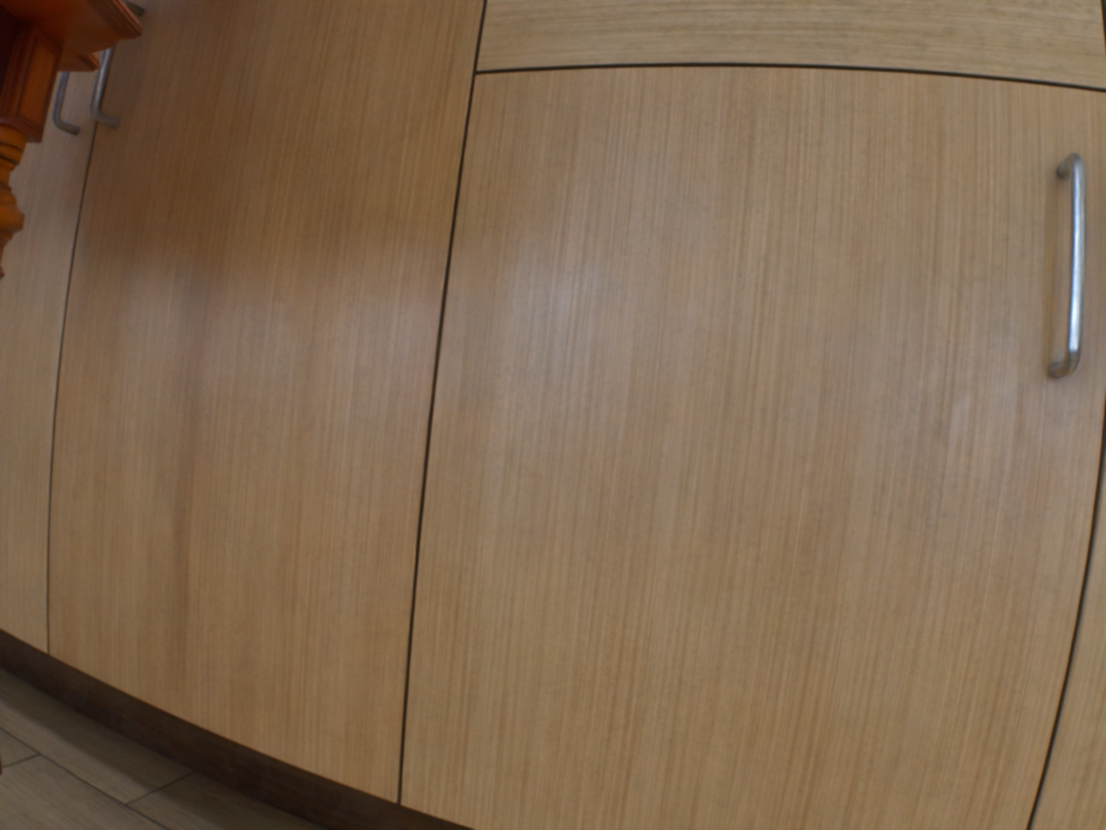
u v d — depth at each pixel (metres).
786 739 0.476
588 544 0.525
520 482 0.542
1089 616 0.416
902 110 0.462
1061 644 0.421
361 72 0.599
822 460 0.476
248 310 0.627
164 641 0.655
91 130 0.716
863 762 0.459
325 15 0.615
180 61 0.673
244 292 0.630
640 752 0.508
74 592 0.701
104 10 0.437
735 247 0.497
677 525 0.505
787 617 0.480
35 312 0.734
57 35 0.471
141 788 0.692
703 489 0.500
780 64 0.491
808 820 0.468
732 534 0.493
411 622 0.572
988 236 0.444
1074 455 0.424
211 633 0.634
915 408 0.458
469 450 0.555
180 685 0.648
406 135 0.582
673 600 0.504
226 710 0.628
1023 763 0.424
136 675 0.668
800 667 0.476
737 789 0.485
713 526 0.497
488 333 0.553
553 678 0.530
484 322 0.554
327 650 0.592
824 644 0.471
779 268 0.488
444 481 0.561
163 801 0.678
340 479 0.591
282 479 0.610
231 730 0.627
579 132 0.535
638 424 0.516
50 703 0.823
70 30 0.464
